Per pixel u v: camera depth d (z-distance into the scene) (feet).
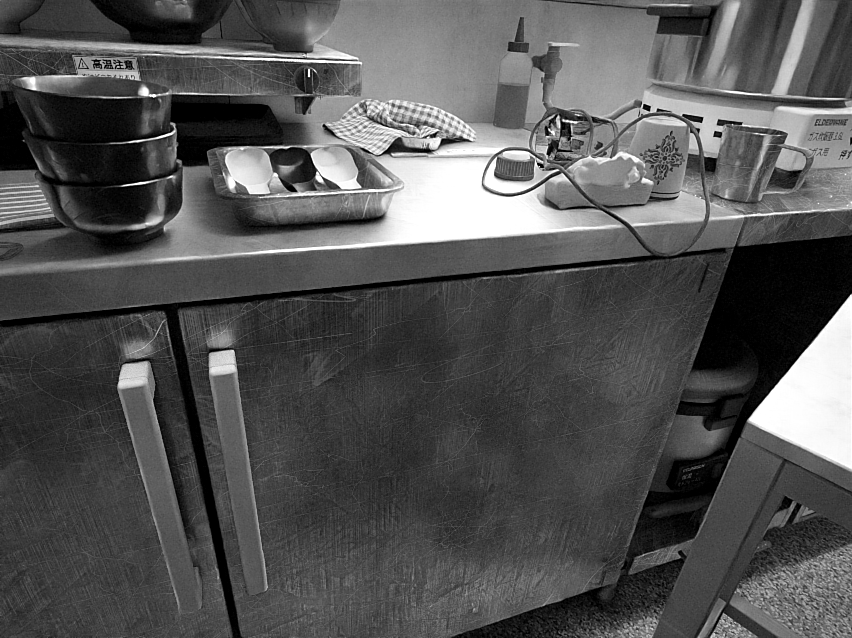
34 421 1.482
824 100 2.407
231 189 1.906
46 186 1.308
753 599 3.536
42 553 1.693
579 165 1.942
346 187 1.877
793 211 2.132
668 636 1.619
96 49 1.877
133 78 1.940
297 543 2.064
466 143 2.934
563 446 2.344
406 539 2.278
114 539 1.762
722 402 3.050
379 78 3.249
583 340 2.072
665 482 3.383
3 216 1.546
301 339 1.646
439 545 2.377
